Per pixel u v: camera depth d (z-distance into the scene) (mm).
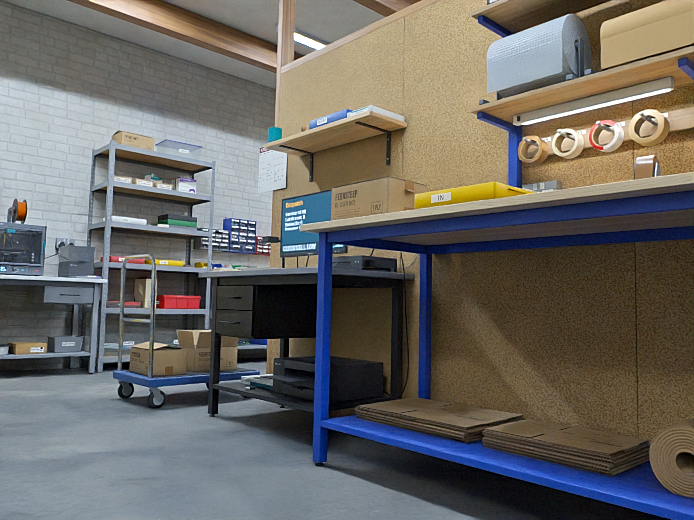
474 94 2580
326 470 2101
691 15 1708
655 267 1973
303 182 3449
